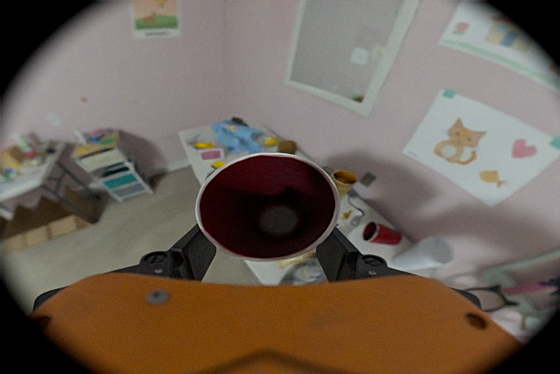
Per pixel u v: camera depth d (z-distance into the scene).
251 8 0.508
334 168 0.673
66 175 0.962
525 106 0.152
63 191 1.022
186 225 1.220
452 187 0.341
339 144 0.593
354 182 0.517
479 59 0.168
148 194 1.372
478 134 0.247
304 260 0.351
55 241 0.817
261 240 0.142
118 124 0.989
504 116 0.191
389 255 0.439
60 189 0.990
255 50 0.678
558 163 0.138
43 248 0.734
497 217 0.265
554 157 0.140
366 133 0.483
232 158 0.679
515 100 0.161
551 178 0.155
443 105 0.275
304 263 0.378
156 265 0.050
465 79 0.212
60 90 0.542
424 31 0.204
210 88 1.181
